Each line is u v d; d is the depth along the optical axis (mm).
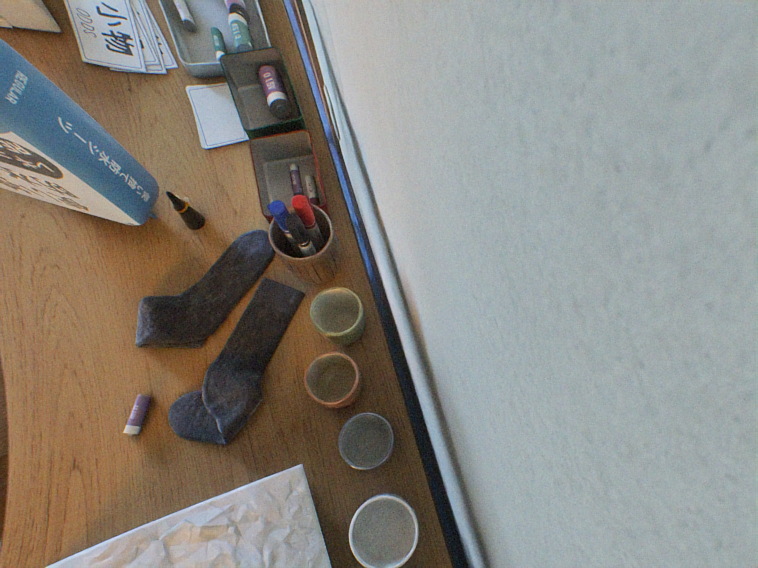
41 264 631
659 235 73
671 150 66
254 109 717
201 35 742
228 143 696
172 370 602
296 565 498
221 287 630
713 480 78
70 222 650
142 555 495
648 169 71
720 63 56
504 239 148
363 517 550
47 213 651
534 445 186
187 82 723
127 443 575
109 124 694
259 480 520
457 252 223
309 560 501
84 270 633
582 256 100
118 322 616
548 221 112
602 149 82
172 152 690
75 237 644
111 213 581
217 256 649
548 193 107
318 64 1242
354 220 1523
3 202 651
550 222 111
